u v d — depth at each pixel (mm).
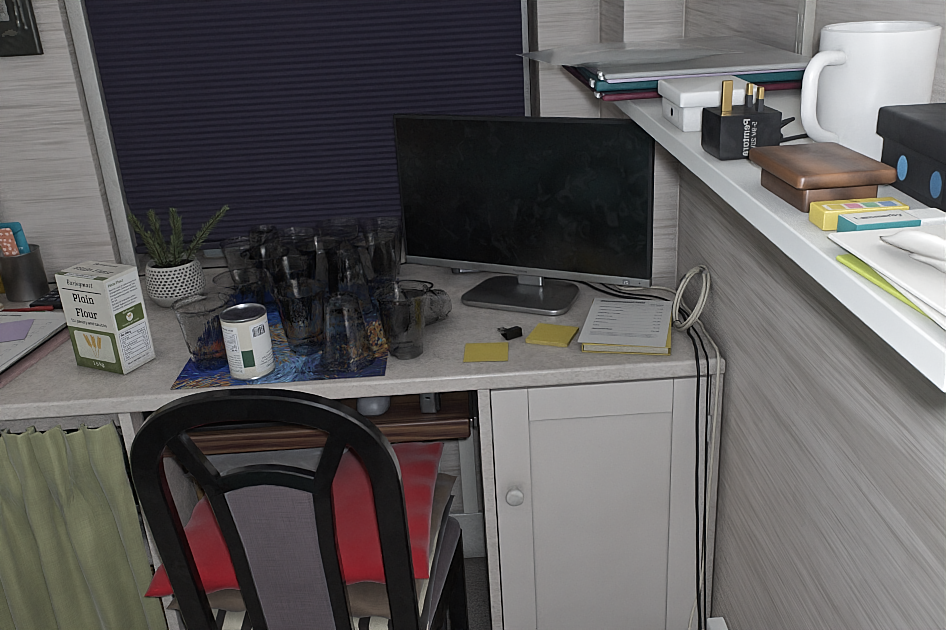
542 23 1839
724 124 671
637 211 1586
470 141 1676
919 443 841
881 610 945
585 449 1521
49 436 1456
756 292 1288
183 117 1920
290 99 1913
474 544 2302
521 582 1617
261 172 1971
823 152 581
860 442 970
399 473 1190
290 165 1970
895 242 431
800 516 1168
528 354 1513
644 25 1589
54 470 1472
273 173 1974
